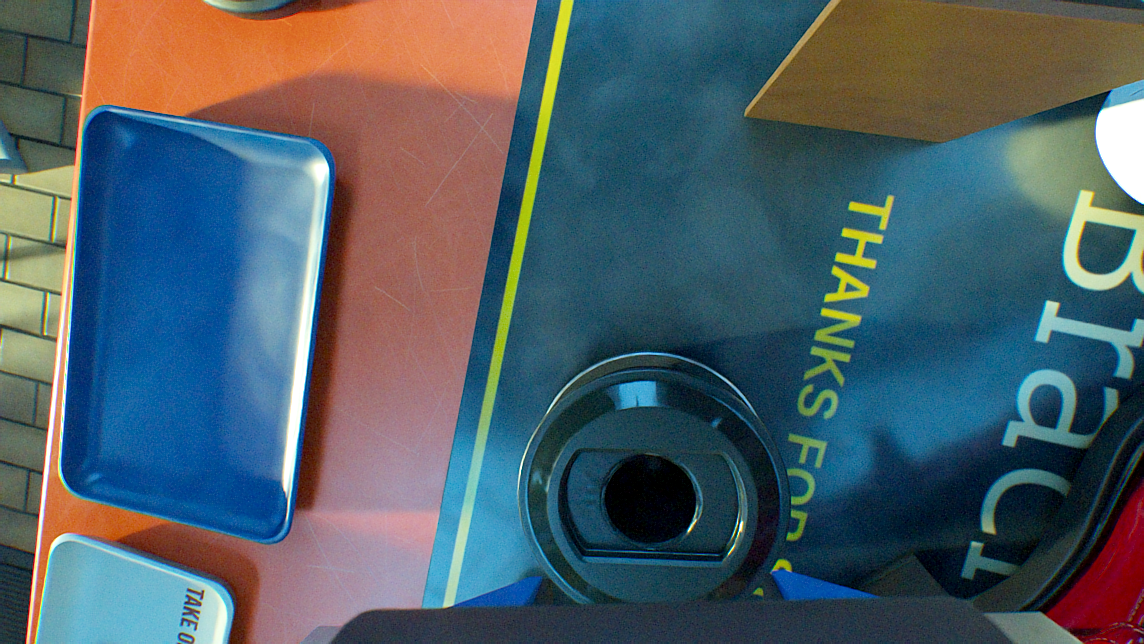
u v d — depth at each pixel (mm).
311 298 258
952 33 125
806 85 178
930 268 229
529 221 248
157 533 286
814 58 153
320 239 248
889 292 232
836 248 233
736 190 236
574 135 242
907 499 239
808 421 241
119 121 260
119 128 262
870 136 228
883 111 193
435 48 247
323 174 253
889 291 232
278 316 264
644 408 201
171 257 268
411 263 257
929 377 233
